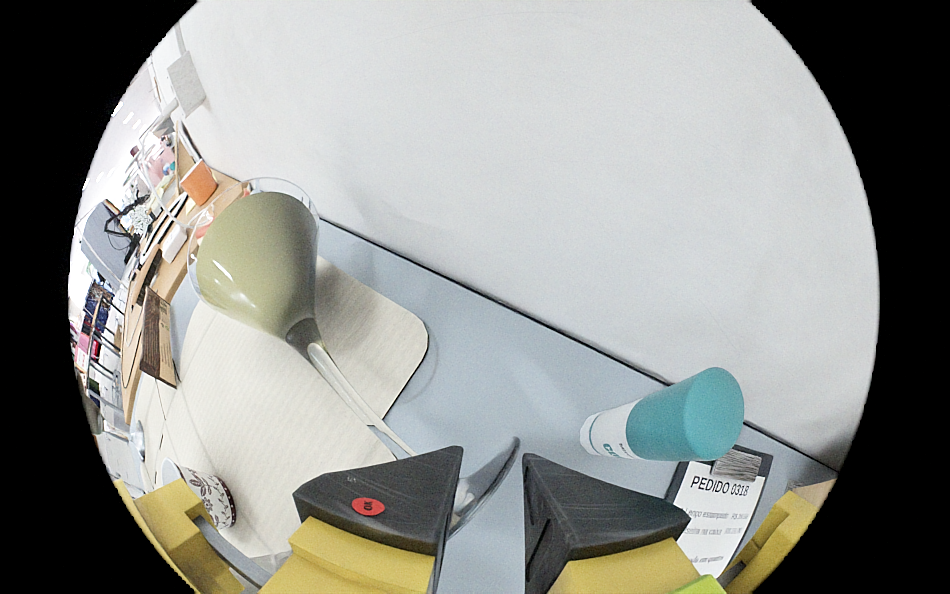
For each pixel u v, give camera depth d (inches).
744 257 2.12
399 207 5.95
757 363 2.92
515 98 2.51
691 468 3.89
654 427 2.24
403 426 5.41
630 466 4.41
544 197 3.60
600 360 5.73
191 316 7.73
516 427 5.23
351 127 4.27
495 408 5.47
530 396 5.53
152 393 5.54
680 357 4.45
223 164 14.35
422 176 4.61
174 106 3.97
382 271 7.54
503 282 6.22
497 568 3.56
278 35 2.30
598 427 4.02
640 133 2.04
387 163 4.77
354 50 2.57
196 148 19.89
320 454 4.97
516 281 5.87
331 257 8.07
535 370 5.80
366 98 3.45
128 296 11.55
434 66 2.52
